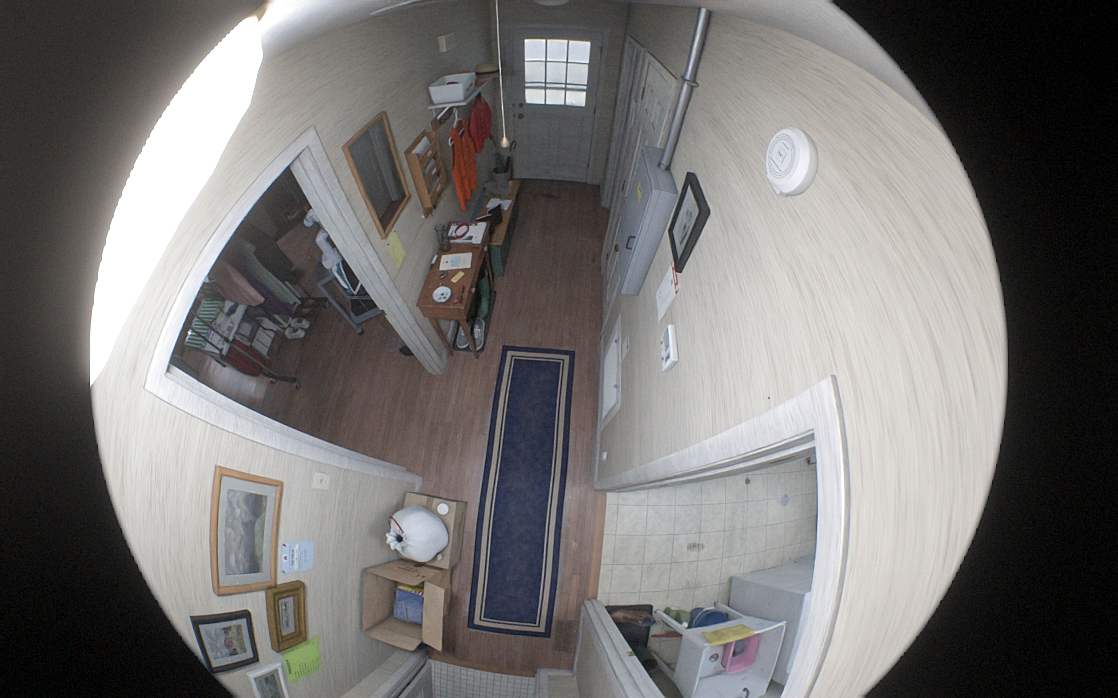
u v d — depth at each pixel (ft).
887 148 0.460
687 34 2.010
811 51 0.584
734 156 1.786
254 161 1.613
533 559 6.415
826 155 0.863
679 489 7.137
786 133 1.019
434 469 7.253
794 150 0.998
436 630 3.922
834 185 0.872
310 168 2.510
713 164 2.159
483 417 7.851
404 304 5.597
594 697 3.092
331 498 3.584
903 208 0.494
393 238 4.843
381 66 2.797
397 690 3.218
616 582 6.190
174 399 1.180
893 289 0.635
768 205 1.469
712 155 2.152
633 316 5.178
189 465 1.297
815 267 1.117
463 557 6.384
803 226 1.172
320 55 1.630
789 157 1.052
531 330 8.914
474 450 7.495
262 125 1.482
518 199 10.396
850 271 0.876
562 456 7.468
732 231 1.962
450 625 5.585
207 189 1.180
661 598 5.960
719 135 1.958
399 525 4.669
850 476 0.795
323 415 7.667
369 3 0.760
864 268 0.787
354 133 2.983
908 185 0.425
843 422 0.893
